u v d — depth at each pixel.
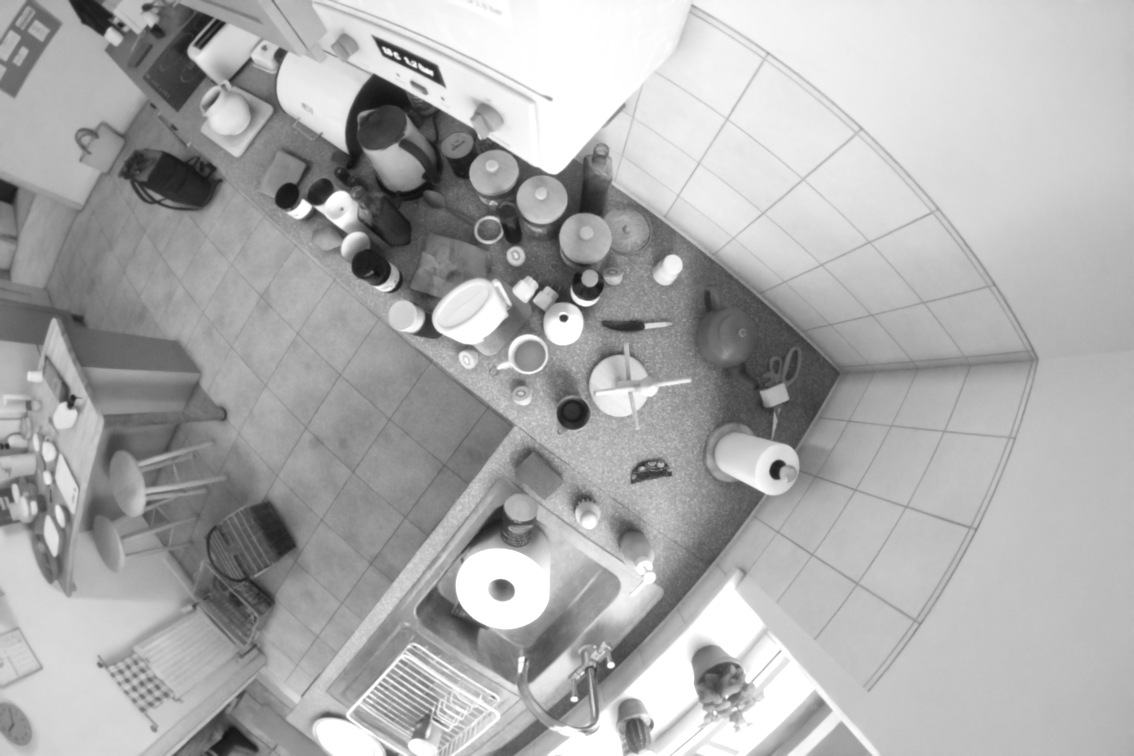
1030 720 0.112
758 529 0.890
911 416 0.635
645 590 0.947
